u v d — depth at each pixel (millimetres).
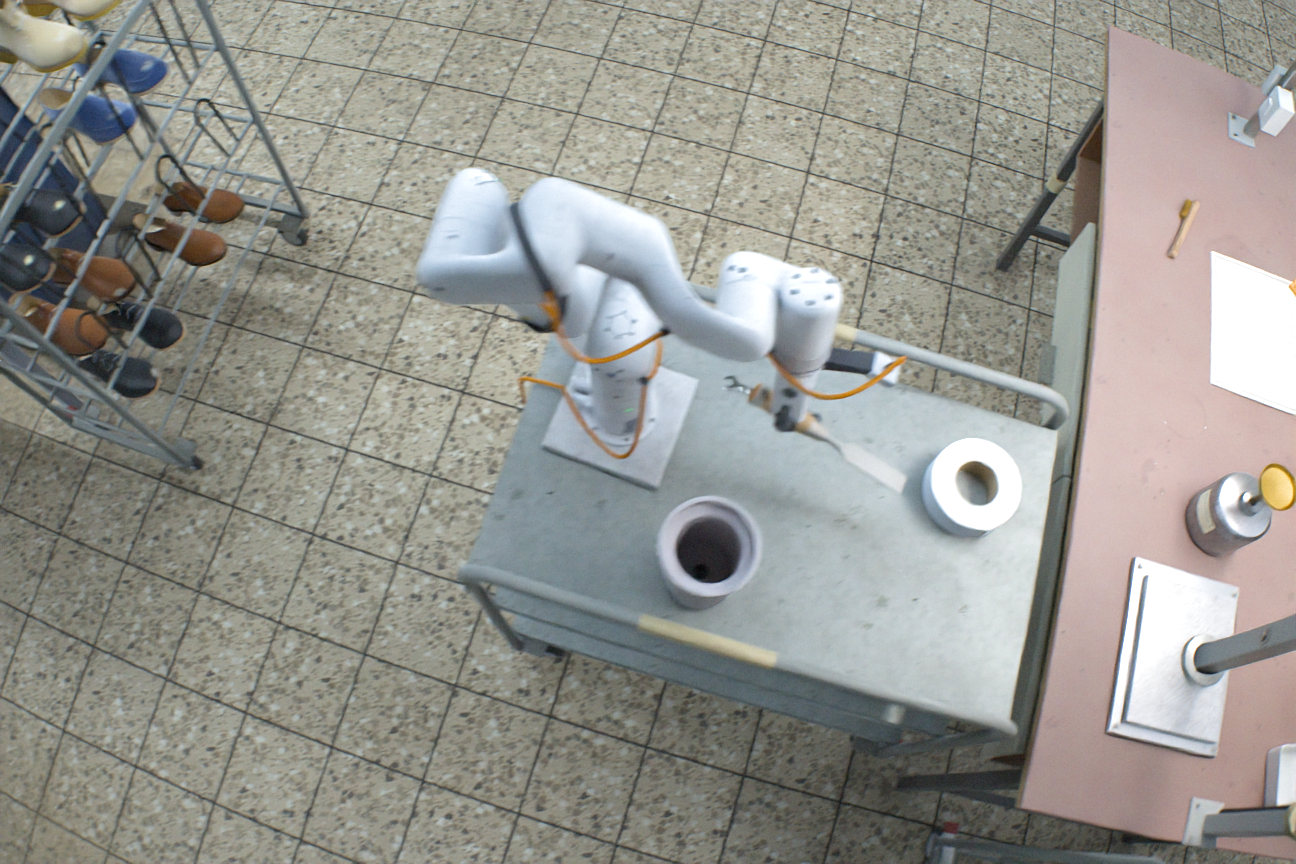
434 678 2332
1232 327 1638
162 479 2505
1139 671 1394
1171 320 1644
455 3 3094
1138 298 1658
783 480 1566
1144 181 1753
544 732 2289
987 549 1526
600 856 2187
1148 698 1379
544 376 1628
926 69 3005
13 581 2397
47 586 2395
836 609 1493
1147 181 1753
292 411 2575
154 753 2250
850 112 2933
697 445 1587
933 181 2845
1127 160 1770
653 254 1082
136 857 2154
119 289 2007
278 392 2594
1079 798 1356
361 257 2742
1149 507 1519
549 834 2205
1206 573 1478
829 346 1197
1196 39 3122
